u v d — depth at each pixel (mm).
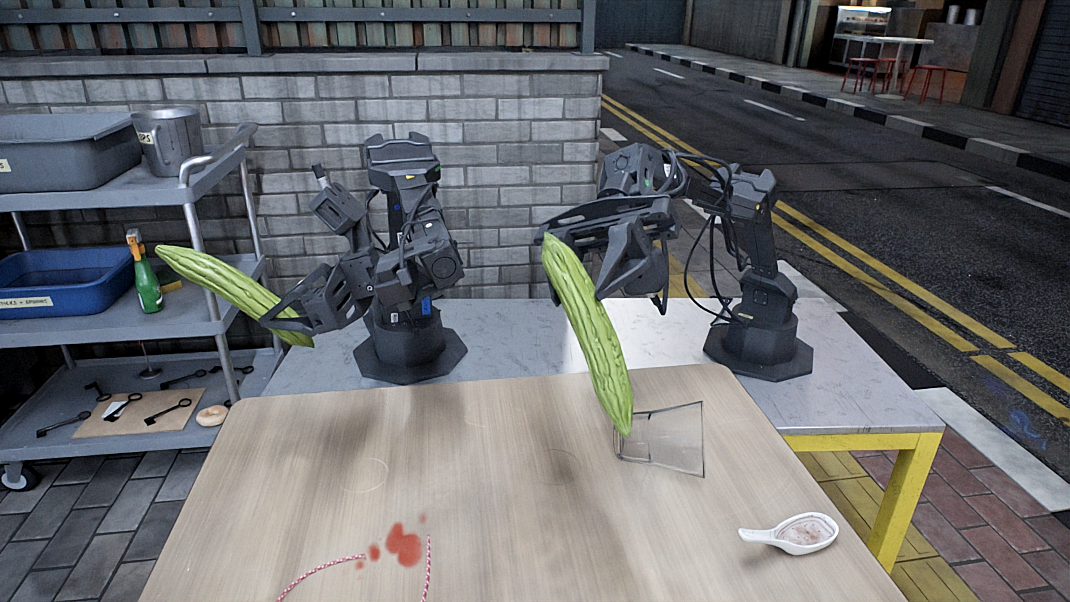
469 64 1935
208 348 2230
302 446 794
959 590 1471
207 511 690
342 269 662
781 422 1019
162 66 1801
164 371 2012
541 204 2198
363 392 904
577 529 677
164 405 1839
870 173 5046
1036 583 1490
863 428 1013
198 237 1464
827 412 1044
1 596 1413
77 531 1596
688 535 671
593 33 2023
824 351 1226
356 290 671
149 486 1749
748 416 864
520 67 1963
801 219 3962
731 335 1192
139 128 1510
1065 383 2286
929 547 1594
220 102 1890
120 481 1763
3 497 1699
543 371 1148
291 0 1894
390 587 606
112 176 1537
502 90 2006
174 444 1690
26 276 1753
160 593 594
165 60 1797
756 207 875
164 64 1799
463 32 2011
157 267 1911
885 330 2638
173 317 1620
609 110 7612
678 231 592
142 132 1512
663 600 598
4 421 2002
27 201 1362
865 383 1125
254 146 1959
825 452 1931
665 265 690
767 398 1079
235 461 766
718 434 828
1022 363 2413
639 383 935
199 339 2214
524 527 679
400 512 695
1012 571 1523
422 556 641
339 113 1958
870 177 4931
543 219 2220
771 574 626
